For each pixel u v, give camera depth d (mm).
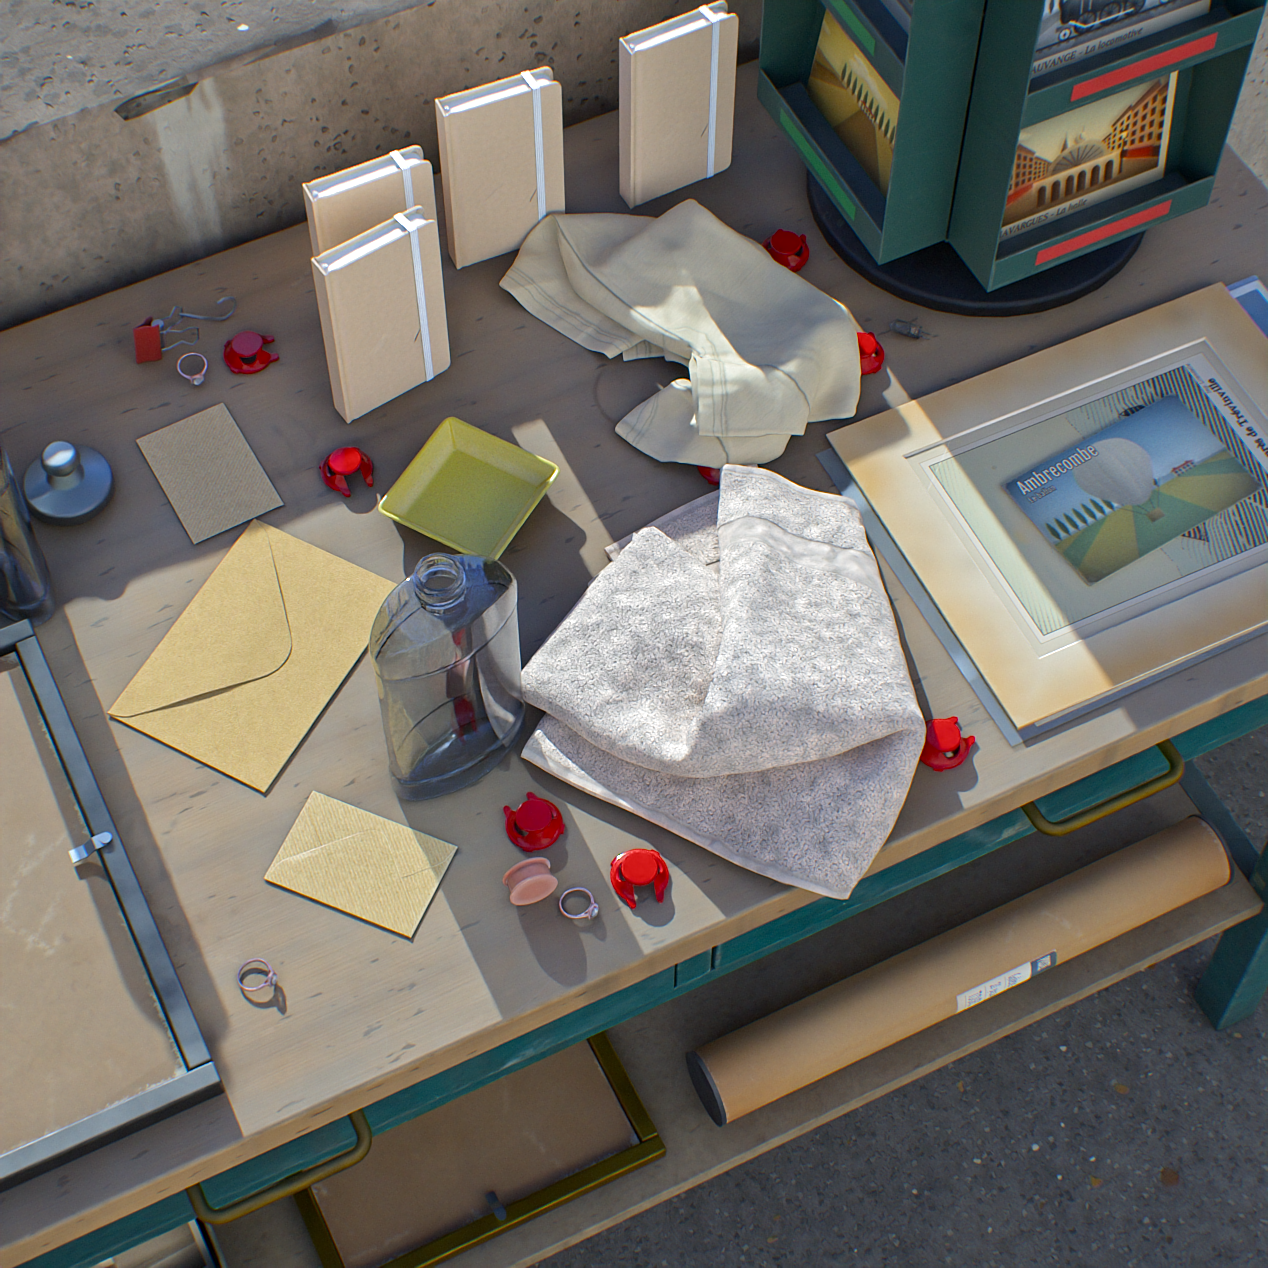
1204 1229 1983
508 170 1528
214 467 1492
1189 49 1378
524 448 1501
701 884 1329
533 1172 1769
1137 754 1484
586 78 1662
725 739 1304
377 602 1434
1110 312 1559
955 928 1836
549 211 1576
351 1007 1289
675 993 1445
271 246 1598
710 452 1475
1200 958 2121
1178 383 1520
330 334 1444
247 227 1621
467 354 1544
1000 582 1435
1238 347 1534
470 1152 1778
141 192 1552
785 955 1876
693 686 1357
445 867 1335
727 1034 1792
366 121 1595
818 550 1423
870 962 1872
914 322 1556
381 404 1518
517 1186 1763
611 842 1344
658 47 1503
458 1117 1794
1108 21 1380
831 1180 2010
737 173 1631
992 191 1423
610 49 1650
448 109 1475
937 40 1348
